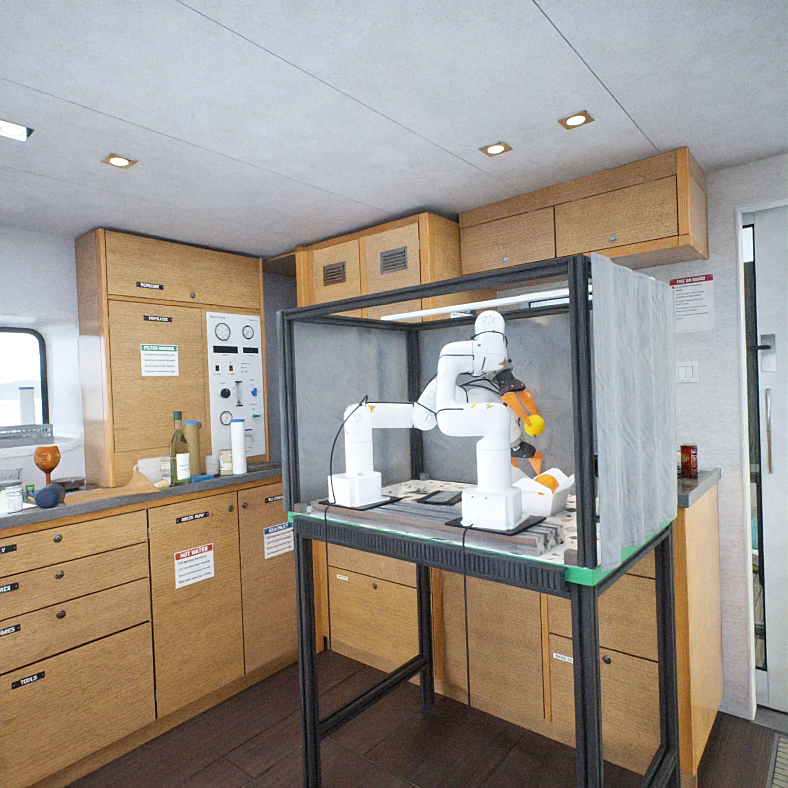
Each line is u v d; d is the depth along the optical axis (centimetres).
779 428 201.8
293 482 167.2
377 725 206.5
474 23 113.5
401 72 129.7
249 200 205.9
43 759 173.1
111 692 189.6
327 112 146.2
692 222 183.3
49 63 119.2
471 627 211.5
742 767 177.3
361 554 247.7
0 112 136.9
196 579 215.2
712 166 197.5
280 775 181.7
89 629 184.5
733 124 164.9
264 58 121.7
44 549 174.6
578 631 110.6
